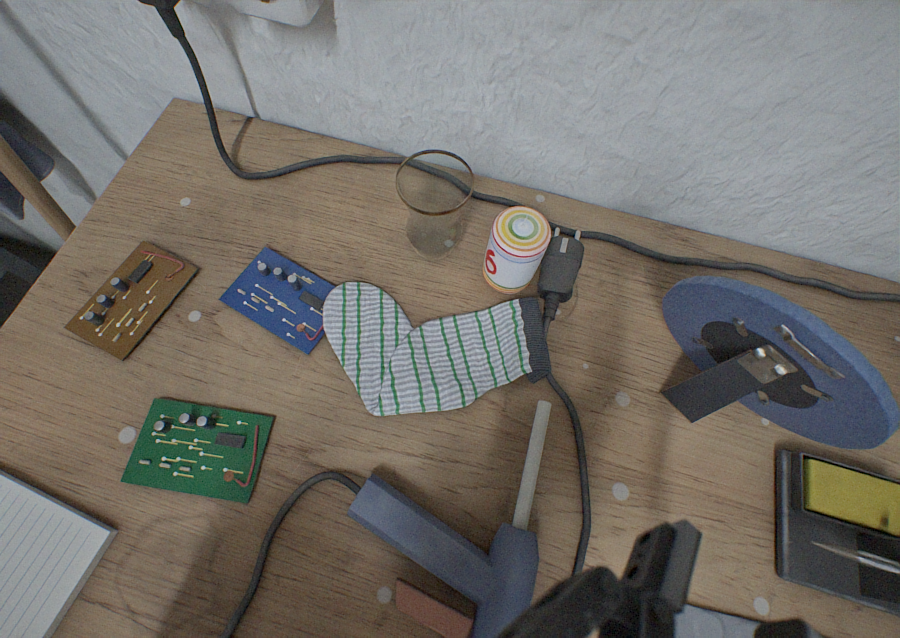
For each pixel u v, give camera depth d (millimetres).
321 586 300
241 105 465
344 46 364
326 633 290
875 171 327
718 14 267
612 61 311
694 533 159
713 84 304
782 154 336
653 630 129
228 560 304
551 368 338
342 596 298
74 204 869
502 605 270
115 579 298
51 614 282
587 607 127
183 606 293
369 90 397
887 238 377
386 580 302
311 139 453
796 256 413
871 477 312
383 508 293
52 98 558
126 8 395
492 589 276
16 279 1221
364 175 437
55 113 588
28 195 485
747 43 276
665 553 154
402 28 335
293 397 349
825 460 320
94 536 300
